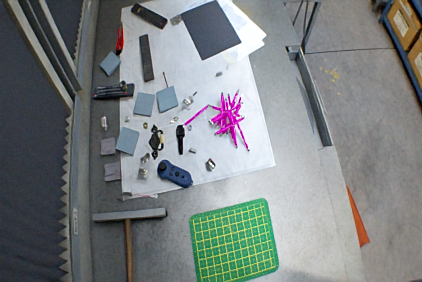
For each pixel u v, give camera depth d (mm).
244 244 859
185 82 1084
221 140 994
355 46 2018
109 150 969
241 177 945
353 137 1700
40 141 547
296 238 866
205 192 925
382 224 1471
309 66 1910
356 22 2136
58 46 634
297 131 1012
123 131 989
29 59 505
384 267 1367
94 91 1054
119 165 948
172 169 928
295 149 985
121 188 925
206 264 835
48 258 497
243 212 898
